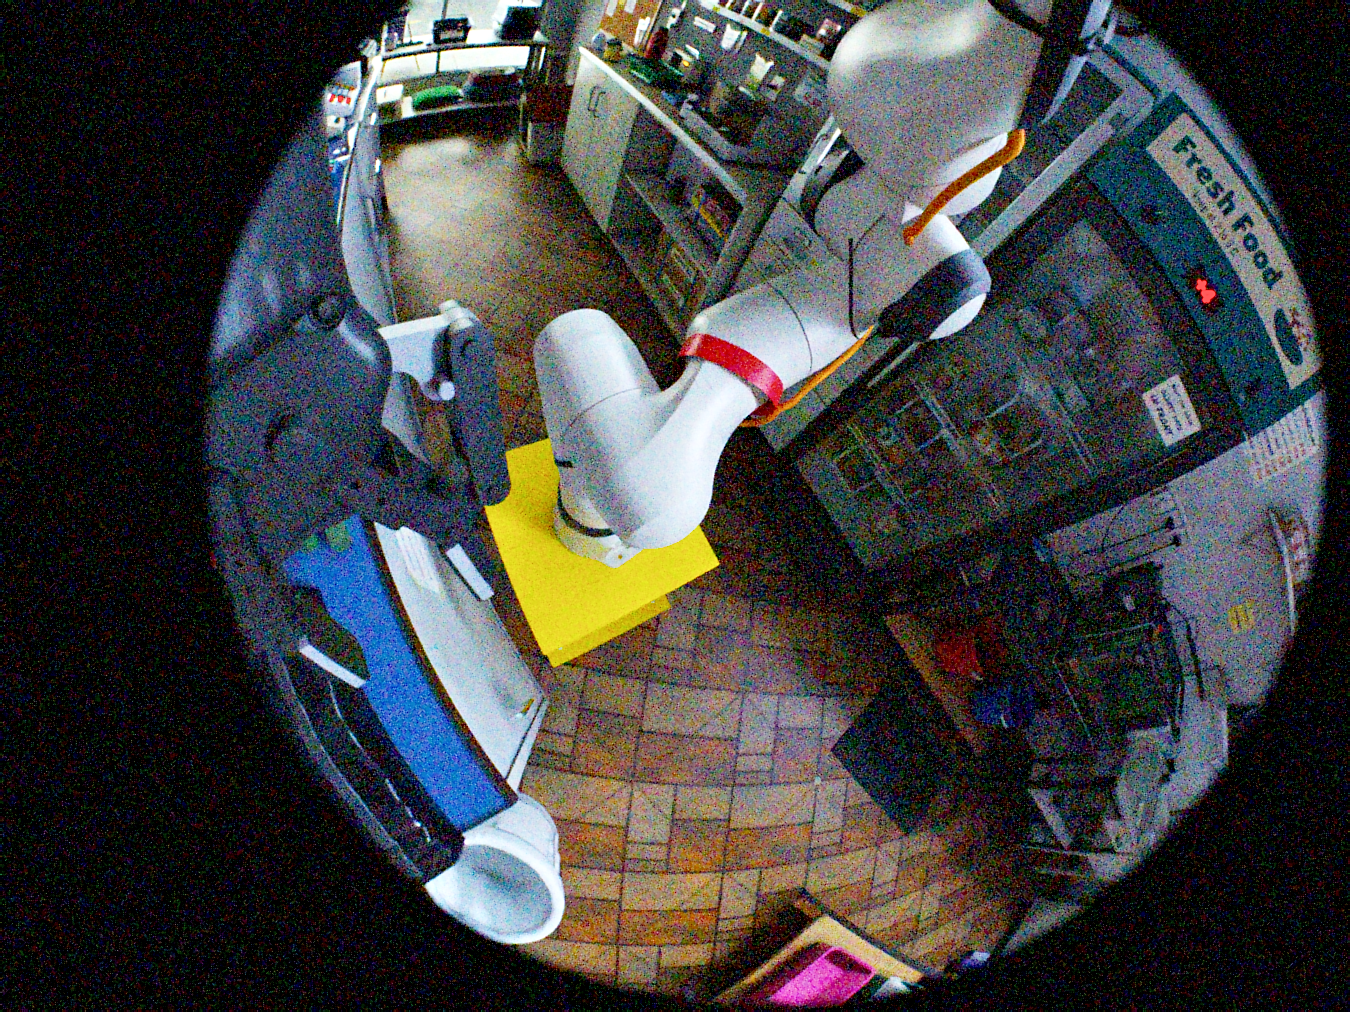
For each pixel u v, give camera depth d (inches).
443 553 3.82
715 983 21.83
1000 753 62.16
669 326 69.67
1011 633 60.25
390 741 8.86
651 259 75.39
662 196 62.43
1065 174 23.47
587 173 69.94
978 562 61.28
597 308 68.26
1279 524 20.16
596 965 18.80
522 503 22.45
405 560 16.69
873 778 49.86
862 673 58.86
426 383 3.06
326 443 2.00
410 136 63.86
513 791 11.29
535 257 66.74
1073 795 45.39
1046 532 30.27
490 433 3.72
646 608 49.09
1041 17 2.08
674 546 26.04
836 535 52.45
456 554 3.99
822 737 50.69
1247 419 14.50
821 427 46.48
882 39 4.85
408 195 57.34
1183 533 32.79
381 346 2.40
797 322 13.57
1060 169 23.56
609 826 32.92
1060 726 52.00
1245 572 26.18
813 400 56.71
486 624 29.65
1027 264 23.97
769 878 35.83
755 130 42.44
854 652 60.14
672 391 12.59
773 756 46.43
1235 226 11.13
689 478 12.36
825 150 38.79
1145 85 13.86
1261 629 23.40
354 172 23.41
